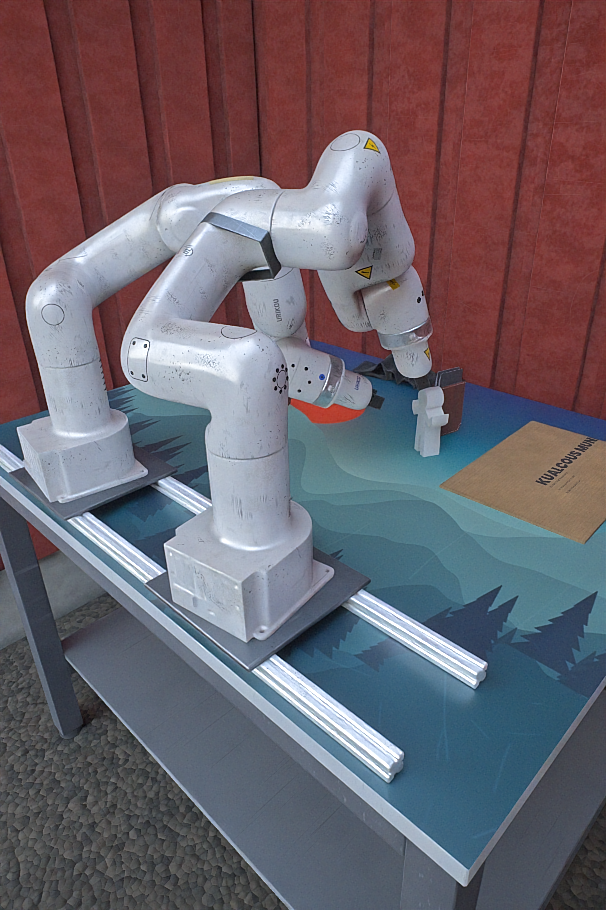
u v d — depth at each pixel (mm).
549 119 1199
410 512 840
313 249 626
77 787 1308
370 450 1004
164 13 1426
